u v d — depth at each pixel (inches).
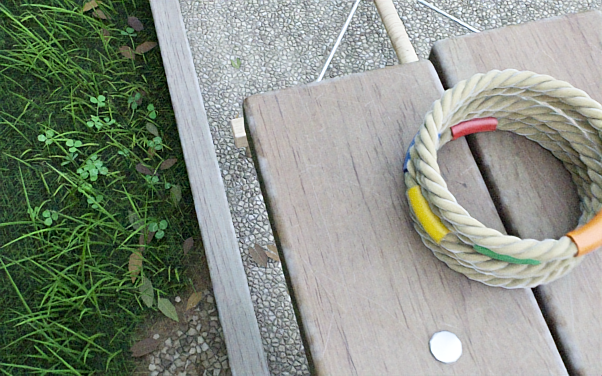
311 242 18.03
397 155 19.30
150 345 33.51
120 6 43.23
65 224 36.42
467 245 16.41
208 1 43.42
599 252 18.12
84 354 32.94
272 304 34.58
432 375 16.55
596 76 20.74
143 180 37.71
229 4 43.36
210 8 43.17
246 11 43.15
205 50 41.67
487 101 18.35
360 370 16.55
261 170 19.14
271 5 43.43
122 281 34.73
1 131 38.89
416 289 17.53
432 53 21.34
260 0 43.59
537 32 21.45
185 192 37.45
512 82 17.42
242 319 29.36
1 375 32.79
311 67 41.33
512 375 16.61
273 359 33.33
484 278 17.27
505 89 17.95
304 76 41.01
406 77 20.54
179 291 34.90
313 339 16.91
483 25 43.21
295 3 43.56
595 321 17.26
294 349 33.58
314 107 19.95
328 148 19.34
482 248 15.89
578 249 15.28
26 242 35.90
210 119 39.44
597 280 17.76
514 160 19.32
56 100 39.47
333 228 18.23
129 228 36.39
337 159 19.19
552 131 18.71
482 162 19.53
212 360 33.37
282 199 18.57
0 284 34.82
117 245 35.97
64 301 32.73
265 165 19.07
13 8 42.94
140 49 41.54
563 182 19.05
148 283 34.84
